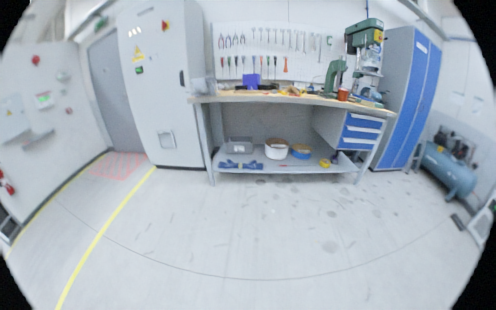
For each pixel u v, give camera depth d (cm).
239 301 48.9
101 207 95.2
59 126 100.4
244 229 91.8
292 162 133.2
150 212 100.8
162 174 149.8
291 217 98.4
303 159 136.0
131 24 66.7
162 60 88.0
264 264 68.2
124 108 156.5
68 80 99.7
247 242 82.6
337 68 76.6
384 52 87.1
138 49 80.9
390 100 98.4
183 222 95.6
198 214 103.4
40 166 68.9
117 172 150.2
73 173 129.1
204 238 84.8
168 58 87.3
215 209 108.5
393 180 116.1
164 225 91.3
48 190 78.9
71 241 52.8
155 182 136.6
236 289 55.1
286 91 88.1
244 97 80.3
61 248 42.1
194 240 82.8
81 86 128.5
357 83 97.6
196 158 140.0
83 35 85.8
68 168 120.0
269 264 68.0
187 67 91.8
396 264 42.0
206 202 115.1
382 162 124.6
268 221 97.0
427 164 98.7
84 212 83.8
